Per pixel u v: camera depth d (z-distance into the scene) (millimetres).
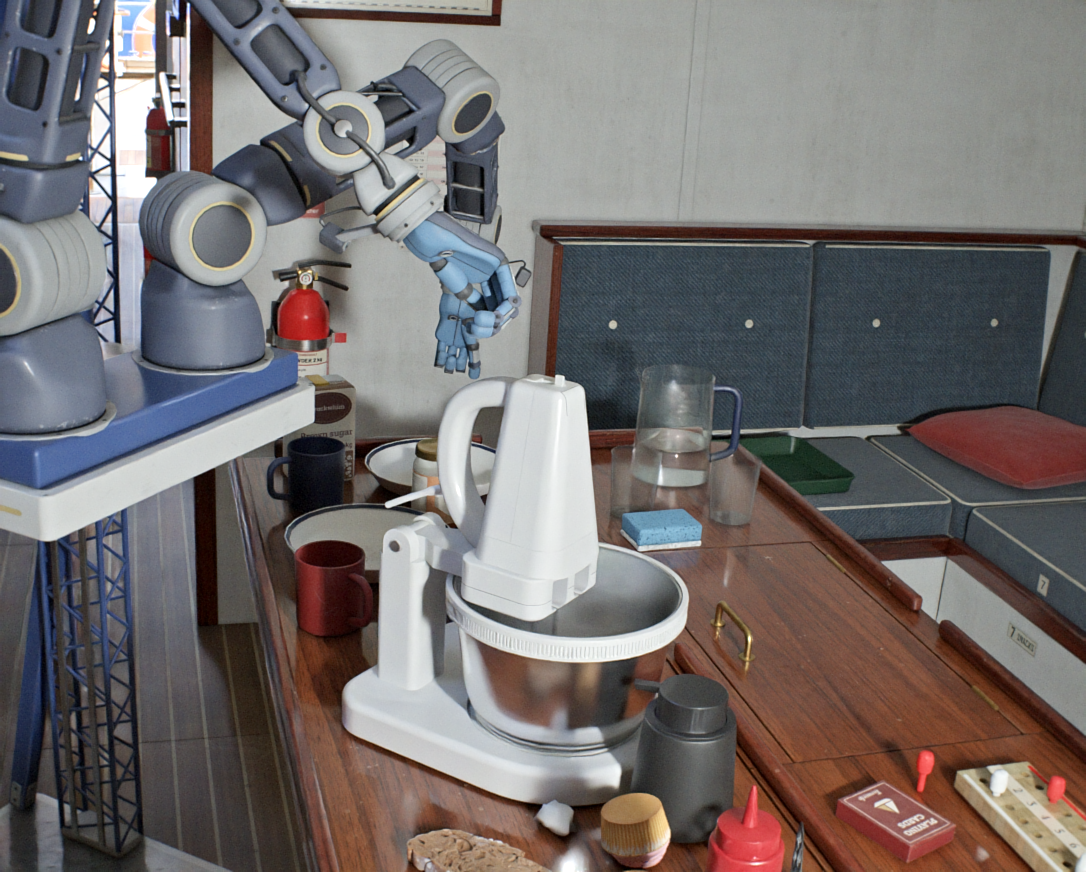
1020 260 3395
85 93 1296
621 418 3194
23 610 3216
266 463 2147
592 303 3119
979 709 1535
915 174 3320
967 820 1323
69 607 2038
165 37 7342
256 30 1185
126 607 1985
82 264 1322
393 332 3105
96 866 2045
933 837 1266
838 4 3129
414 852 1205
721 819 1004
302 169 1563
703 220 3214
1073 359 3402
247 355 1571
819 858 1255
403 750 1375
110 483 1353
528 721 1314
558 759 1321
